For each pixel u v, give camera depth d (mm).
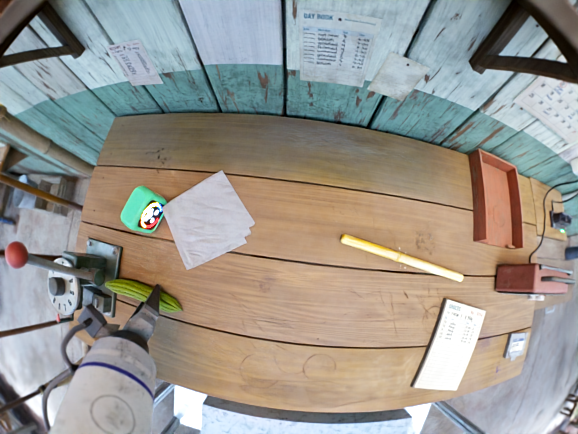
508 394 838
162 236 433
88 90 397
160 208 409
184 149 475
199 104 482
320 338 384
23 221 1261
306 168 456
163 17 240
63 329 1062
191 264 411
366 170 453
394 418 739
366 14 219
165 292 408
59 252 1192
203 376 369
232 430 740
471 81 264
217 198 442
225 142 475
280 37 289
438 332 362
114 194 457
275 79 386
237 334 394
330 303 398
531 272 275
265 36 288
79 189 1294
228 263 419
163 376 367
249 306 401
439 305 386
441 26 194
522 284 293
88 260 348
